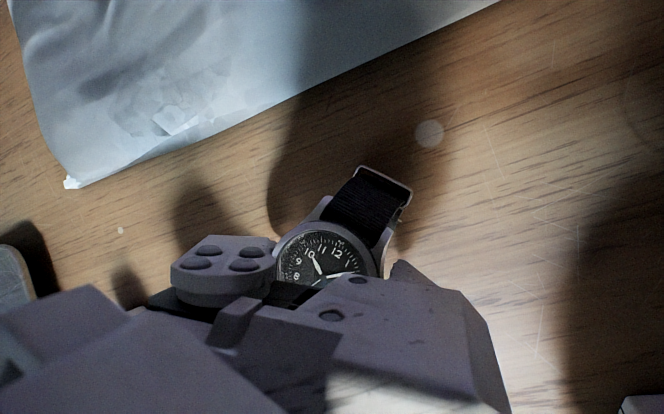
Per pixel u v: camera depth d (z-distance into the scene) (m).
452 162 0.150
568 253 0.139
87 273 0.226
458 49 0.146
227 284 0.070
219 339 0.060
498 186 0.145
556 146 0.137
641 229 0.130
